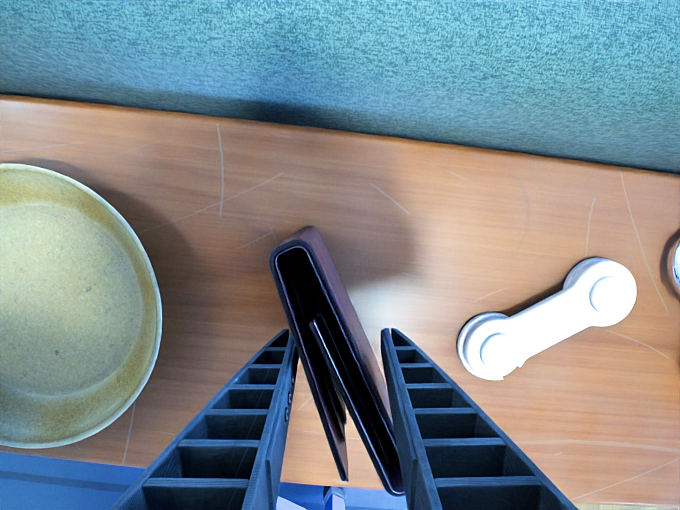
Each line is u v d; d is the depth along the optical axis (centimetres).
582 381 23.8
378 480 24.1
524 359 22.3
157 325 20.2
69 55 18.7
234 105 24.0
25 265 21.8
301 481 24.0
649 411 24.1
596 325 22.3
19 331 22.2
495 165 22.3
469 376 23.5
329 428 12.2
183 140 21.7
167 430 23.4
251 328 22.9
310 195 22.2
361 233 22.5
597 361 23.6
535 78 17.7
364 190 22.2
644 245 23.0
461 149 22.2
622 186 22.6
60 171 21.7
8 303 22.0
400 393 10.5
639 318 23.4
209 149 21.8
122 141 21.6
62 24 17.1
